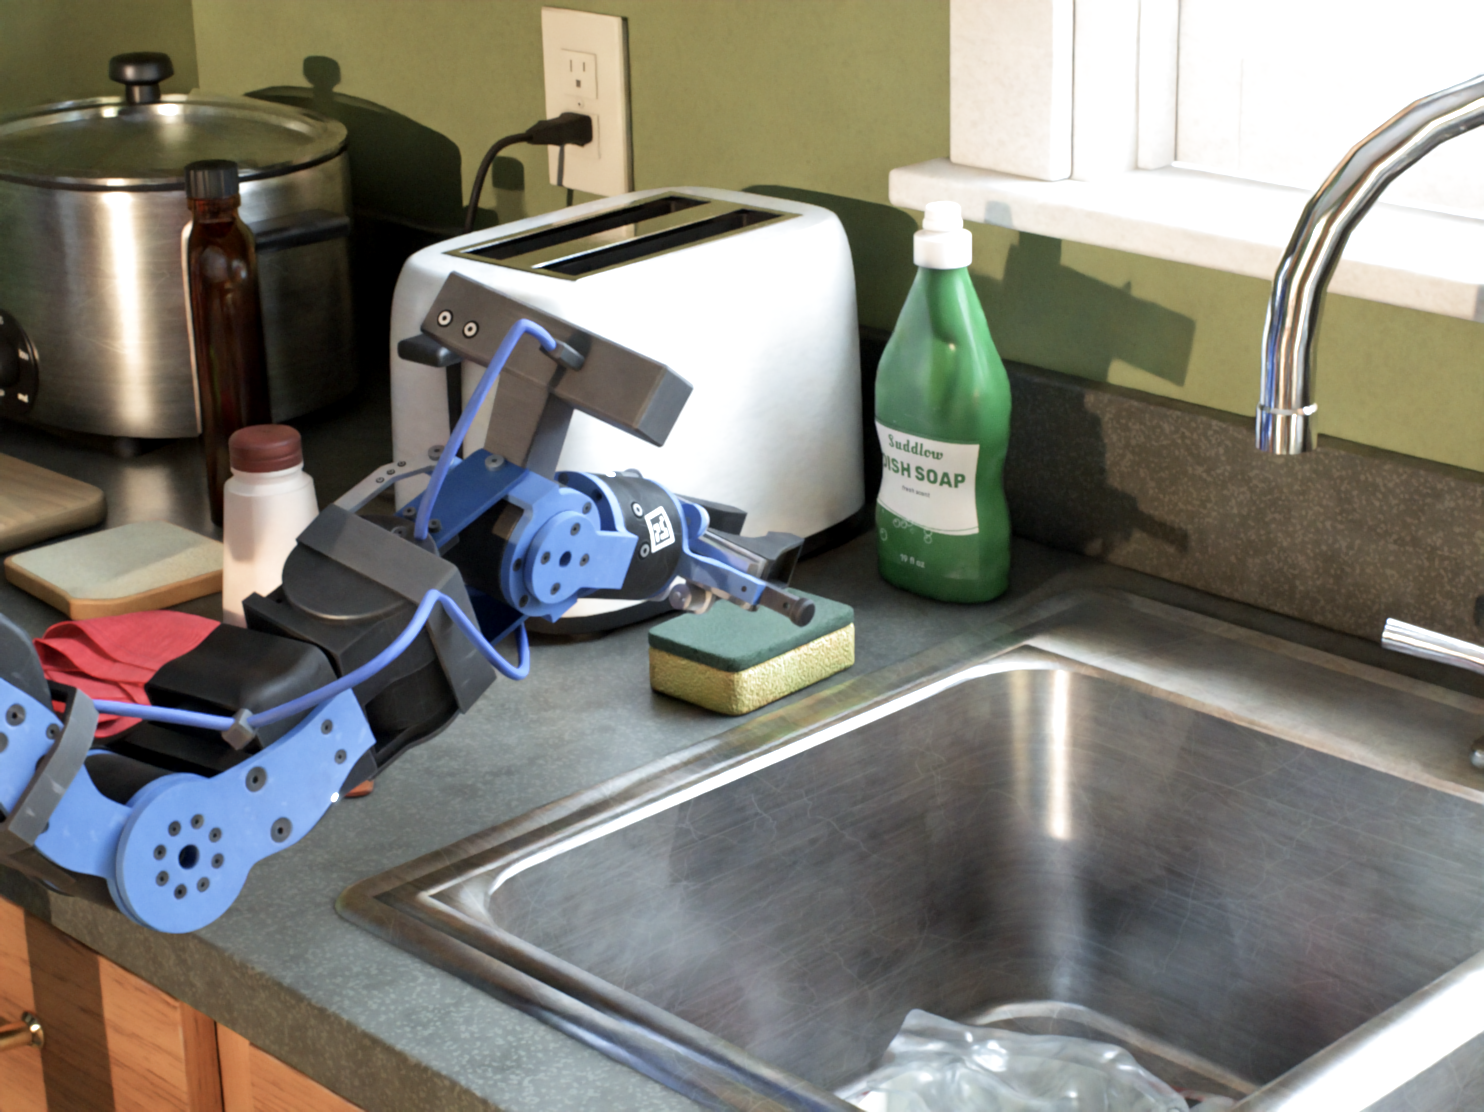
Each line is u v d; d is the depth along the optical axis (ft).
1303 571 5.045
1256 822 4.688
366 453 6.125
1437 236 4.801
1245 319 5.082
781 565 4.552
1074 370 5.401
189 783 3.560
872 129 5.617
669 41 5.970
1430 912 4.475
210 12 7.145
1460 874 4.420
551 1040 3.762
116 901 3.540
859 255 5.731
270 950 4.018
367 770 3.783
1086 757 4.923
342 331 6.290
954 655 4.952
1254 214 4.980
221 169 5.542
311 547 3.851
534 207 6.427
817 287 5.288
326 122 6.367
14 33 6.870
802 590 5.289
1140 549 5.304
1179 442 5.172
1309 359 3.929
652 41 6.007
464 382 5.013
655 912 4.453
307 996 3.891
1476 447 4.804
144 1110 4.490
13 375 6.206
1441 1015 3.747
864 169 5.660
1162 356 5.239
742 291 5.135
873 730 4.733
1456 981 3.831
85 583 5.299
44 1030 4.672
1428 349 4.823
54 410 6.181
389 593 3.771
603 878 4.363
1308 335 3.913
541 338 3.831
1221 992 4.813
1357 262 4.692
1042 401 5.385
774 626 4.836
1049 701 4.929
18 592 5.386
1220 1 5.203
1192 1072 4.858
